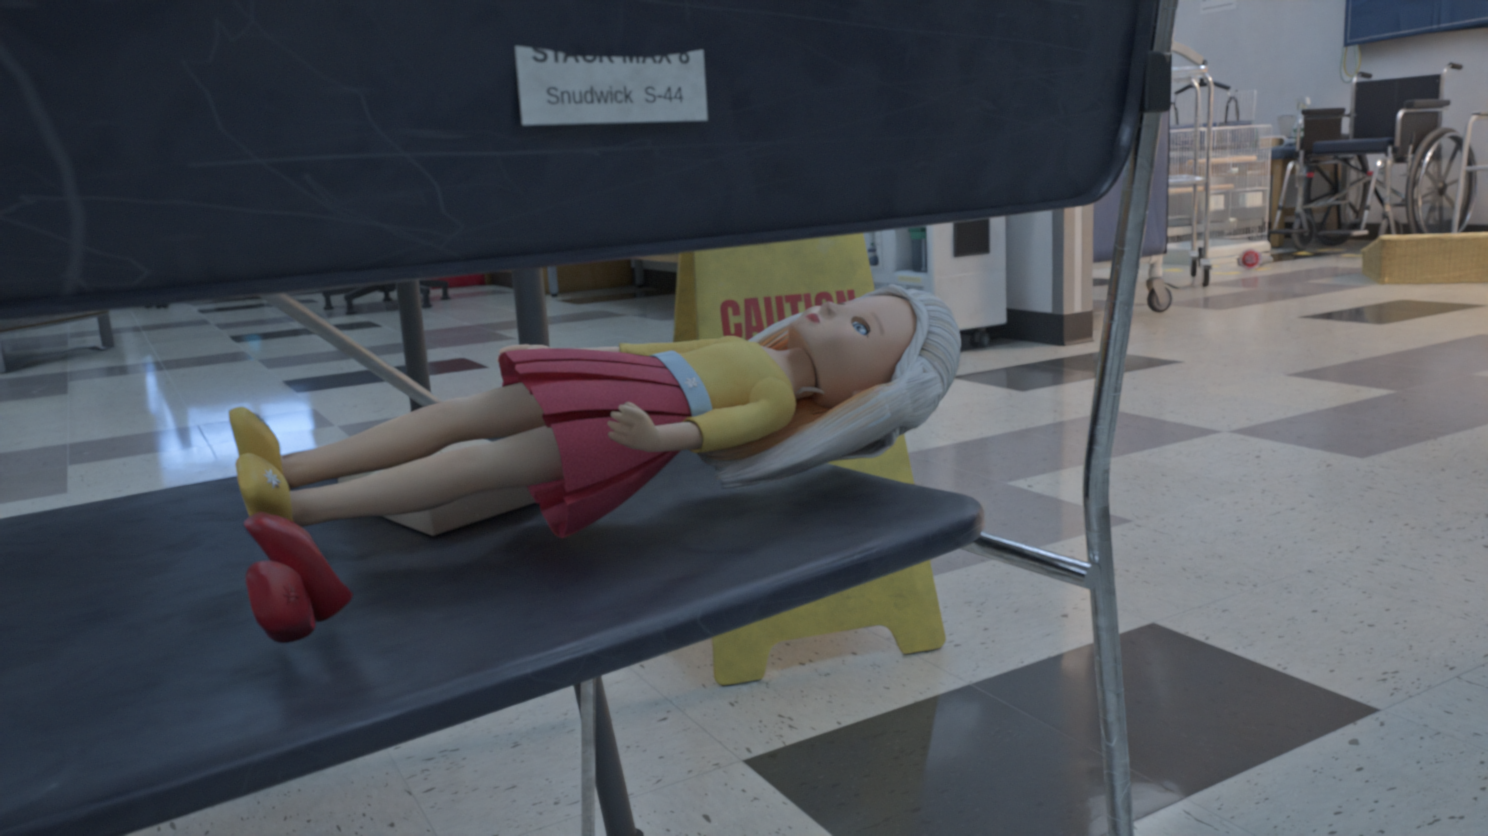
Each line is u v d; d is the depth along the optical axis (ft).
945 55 1.115
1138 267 1.493
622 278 20.882
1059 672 4.460
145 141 0.719
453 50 0.806
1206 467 7.165
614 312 16.990
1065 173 1.334
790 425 1.772
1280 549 5.663
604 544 1.624
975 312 11.774
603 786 3.326
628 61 0.886
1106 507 1.592
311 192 0.781
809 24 0.987
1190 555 5.649
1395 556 5.485
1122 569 5.512
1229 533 5.935
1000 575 5.522
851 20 1.017
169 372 13.500
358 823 3.670
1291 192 23.072
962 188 1.189
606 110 0.881
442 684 1.133
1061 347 11.830
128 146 0.715
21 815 0.926
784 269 4.673
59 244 0.713
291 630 1.213
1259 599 5.061
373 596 1.478
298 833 3.632
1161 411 8.739
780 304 4.657
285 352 14.656
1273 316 13.115
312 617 1.315
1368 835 3.315
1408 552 5.527
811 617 4.591
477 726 4.281
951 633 4.881
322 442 9.276
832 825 3.514
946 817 3.523
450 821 3.652
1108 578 1.603
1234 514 6.233
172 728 1.104
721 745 4.039
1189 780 3.653
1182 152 22.713
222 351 15.082
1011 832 3.426
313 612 1.334
